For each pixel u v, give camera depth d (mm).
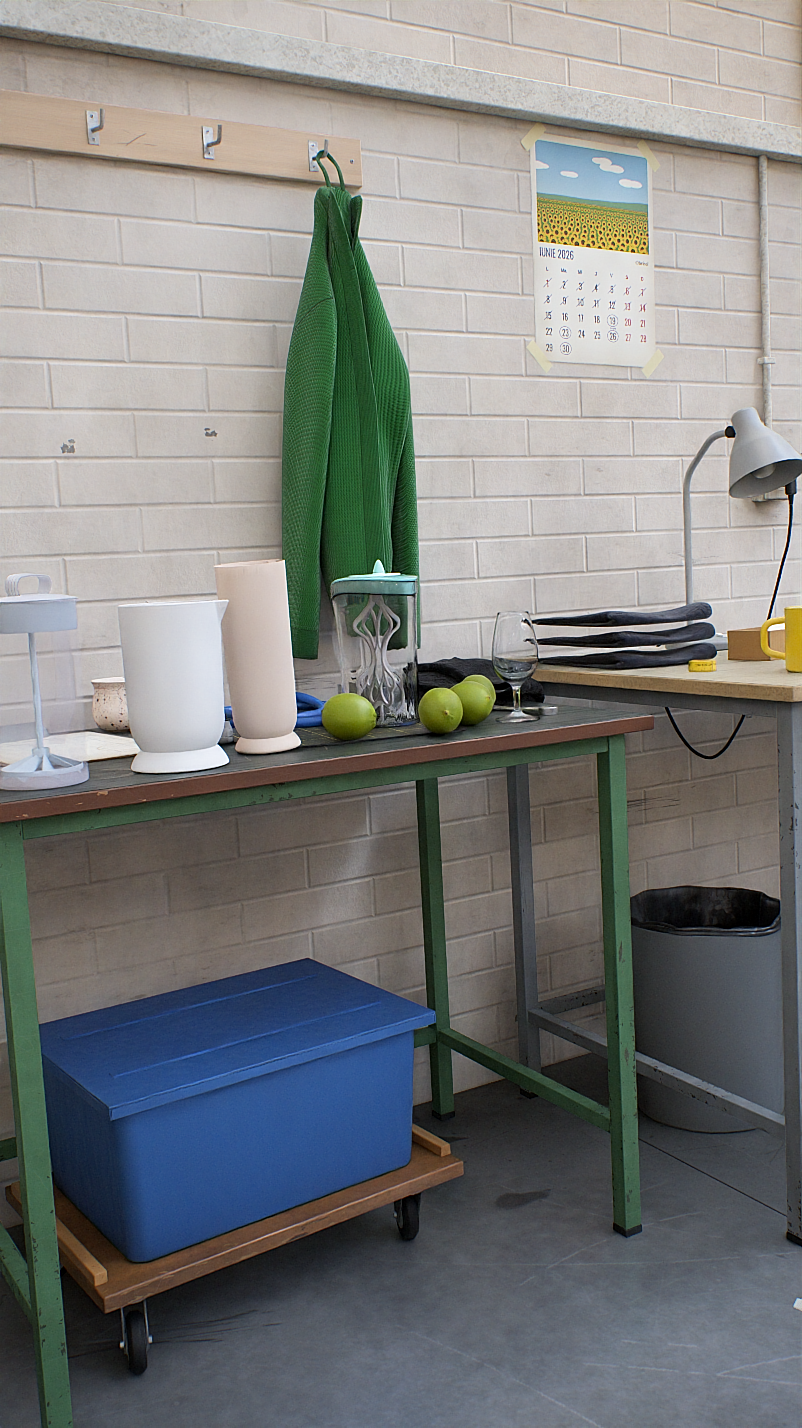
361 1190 1835
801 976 1834
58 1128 1831
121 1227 1673
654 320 2607
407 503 2183
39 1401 1505
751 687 1808
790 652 1925
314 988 2006
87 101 1985
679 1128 2276
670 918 2484
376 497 2112
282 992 1995
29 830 1430
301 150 2172
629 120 2492
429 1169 1887
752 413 2329
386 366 2137
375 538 2115
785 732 1803
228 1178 1723
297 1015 1888
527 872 2399
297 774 1559
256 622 1609
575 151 2479
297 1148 1781
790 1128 1870
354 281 2098
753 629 2243
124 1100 1612
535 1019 2400
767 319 2743
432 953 2328
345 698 1689
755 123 2660
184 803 1521
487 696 1796
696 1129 2259
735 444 2323
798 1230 1877
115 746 1767
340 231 2085
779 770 1819
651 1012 2269
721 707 1907
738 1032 2216
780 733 1811
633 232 2564
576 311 2505
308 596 2137
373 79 2205
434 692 1720
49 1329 1477
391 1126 1872
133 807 1489
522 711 1960
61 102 1965
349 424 2121
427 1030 2344
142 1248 1663
